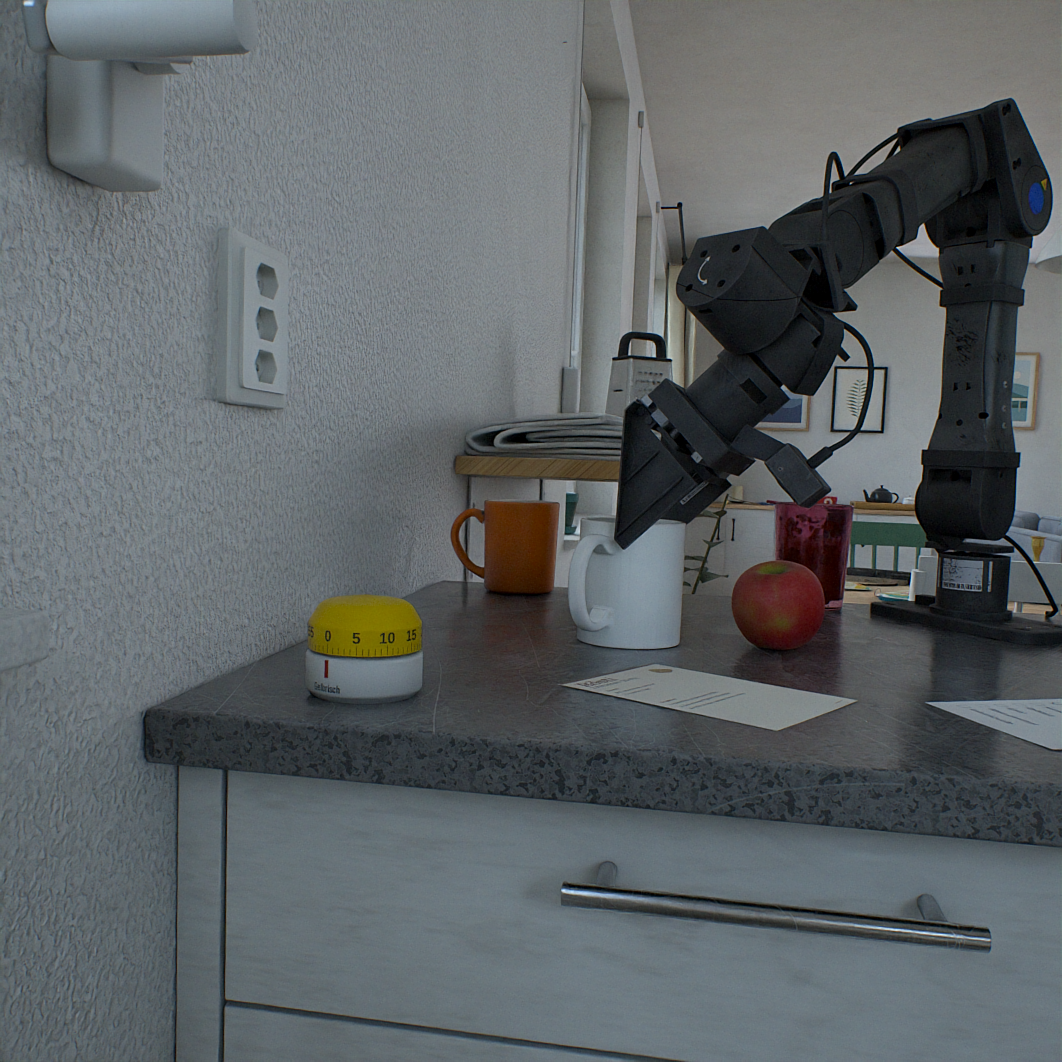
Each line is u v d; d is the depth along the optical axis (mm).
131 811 559
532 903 570
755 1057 554
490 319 1406
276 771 549
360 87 856
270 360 686
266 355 683
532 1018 575
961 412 933
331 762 542
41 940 486
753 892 548
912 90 3797
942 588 966
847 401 7045
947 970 533
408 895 583
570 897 521
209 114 606
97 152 452
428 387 1111
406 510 1052
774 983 549
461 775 530
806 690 665
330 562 842
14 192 441
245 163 655
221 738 553
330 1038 598
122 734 546
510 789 526
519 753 524
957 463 928
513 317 1569
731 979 553
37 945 483
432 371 1124
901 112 4032
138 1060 579
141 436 550
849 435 748
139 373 545
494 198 1393
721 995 555
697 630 892
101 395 512
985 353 917
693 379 6572
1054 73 3592
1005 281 908
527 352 1704
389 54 926
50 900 491
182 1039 615
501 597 1062
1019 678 729
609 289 3404
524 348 1675
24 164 447
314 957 596
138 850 568
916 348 6954
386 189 937
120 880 551
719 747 523
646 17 3253
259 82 669
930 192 826
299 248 747
